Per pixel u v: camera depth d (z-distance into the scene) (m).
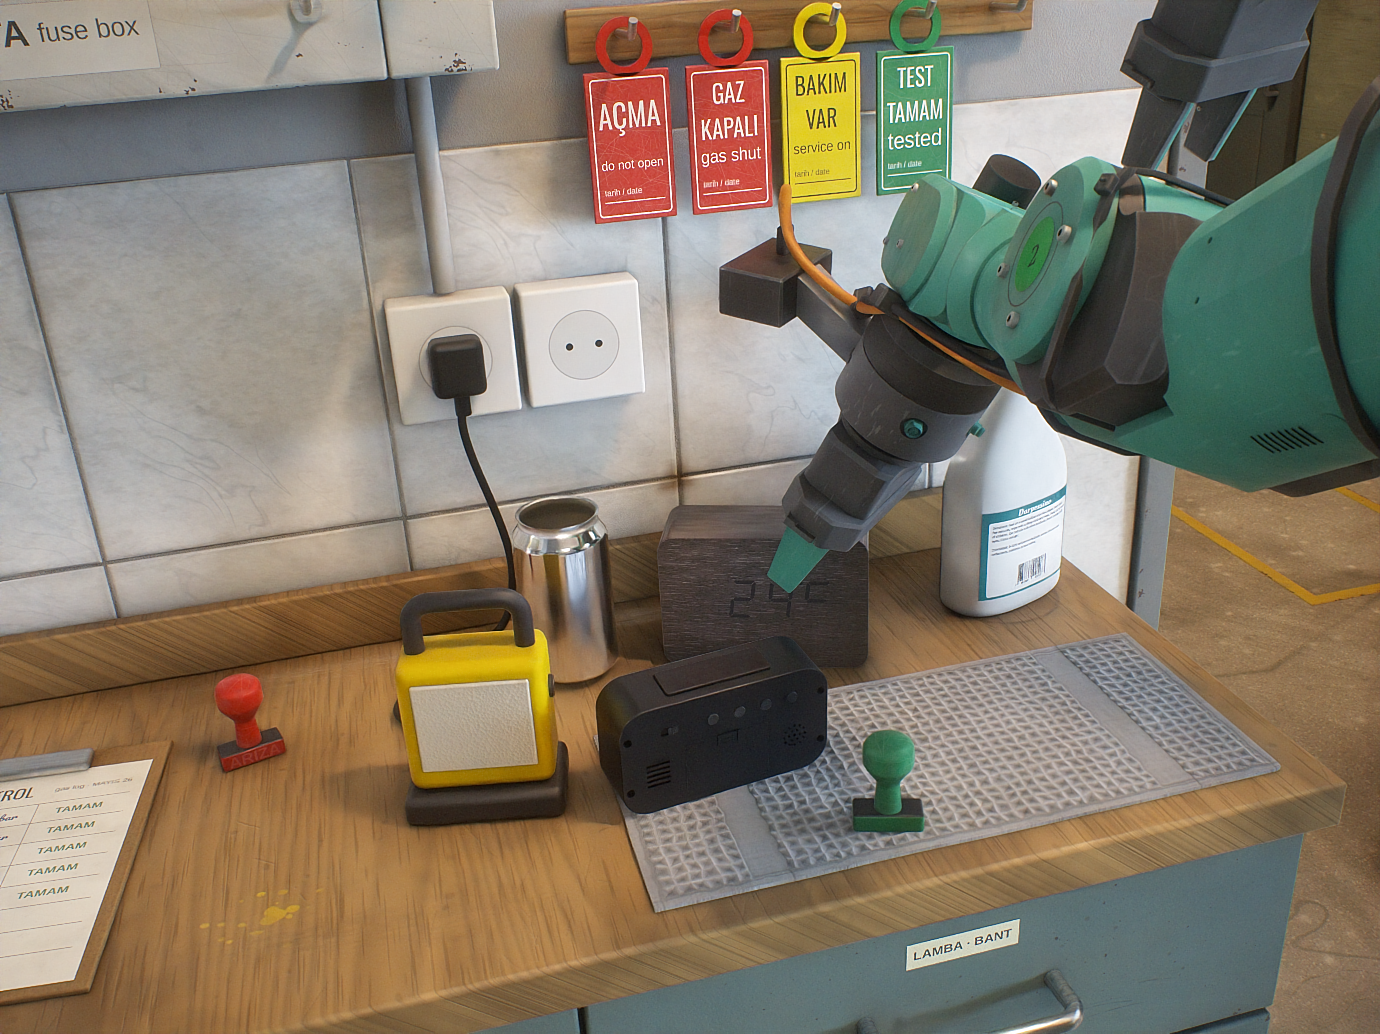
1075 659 0.886
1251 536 3.063
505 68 0.850
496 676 0.725
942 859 0.708
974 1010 0.757
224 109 0.815
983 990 0.752
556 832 0.748
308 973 0.653
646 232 0.915
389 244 0.873
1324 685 2.459
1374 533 3.041
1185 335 0.385
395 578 0.953
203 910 0.701
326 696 0.900
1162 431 0.414
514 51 0.847
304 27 0.688
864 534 0.836
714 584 0.884
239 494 0.912
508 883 0.709
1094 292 0.432
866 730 0.821
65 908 0.701
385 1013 0.631
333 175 0.846
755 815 0.747
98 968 0.664
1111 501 1.111
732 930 0.669
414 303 0.866
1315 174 0.338
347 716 0.875
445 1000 0.637
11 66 0.659
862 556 0.860
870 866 0.706
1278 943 0.806
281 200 0.844
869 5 0.884
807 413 1.003
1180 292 0.392
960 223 0.640
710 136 0.869
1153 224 0.413
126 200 0.819
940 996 0.745
